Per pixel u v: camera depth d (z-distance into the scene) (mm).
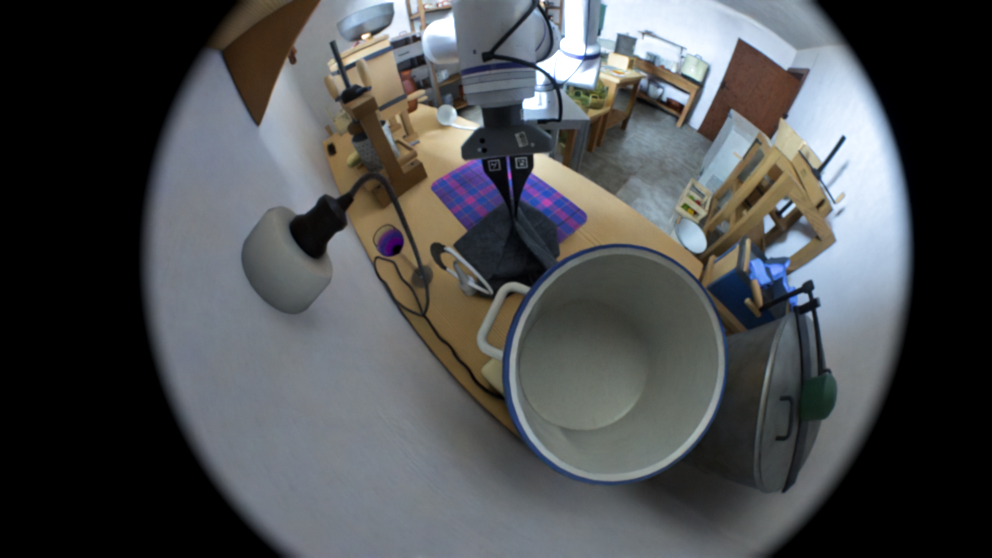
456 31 155
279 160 184
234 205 63
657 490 478
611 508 185
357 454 64
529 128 268
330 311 160
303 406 57
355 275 304
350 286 253
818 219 344
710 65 1635
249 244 65
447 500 79
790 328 204
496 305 209
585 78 649
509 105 234
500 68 182
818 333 143
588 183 587
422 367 278
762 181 945
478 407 320
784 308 518
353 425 82
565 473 109
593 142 1827
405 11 1029
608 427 237
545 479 204
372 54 353
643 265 218
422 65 1516
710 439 238
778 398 147
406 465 88
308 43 583
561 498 166
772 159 614
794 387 144
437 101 1909
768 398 154
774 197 526
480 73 187
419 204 547
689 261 470
